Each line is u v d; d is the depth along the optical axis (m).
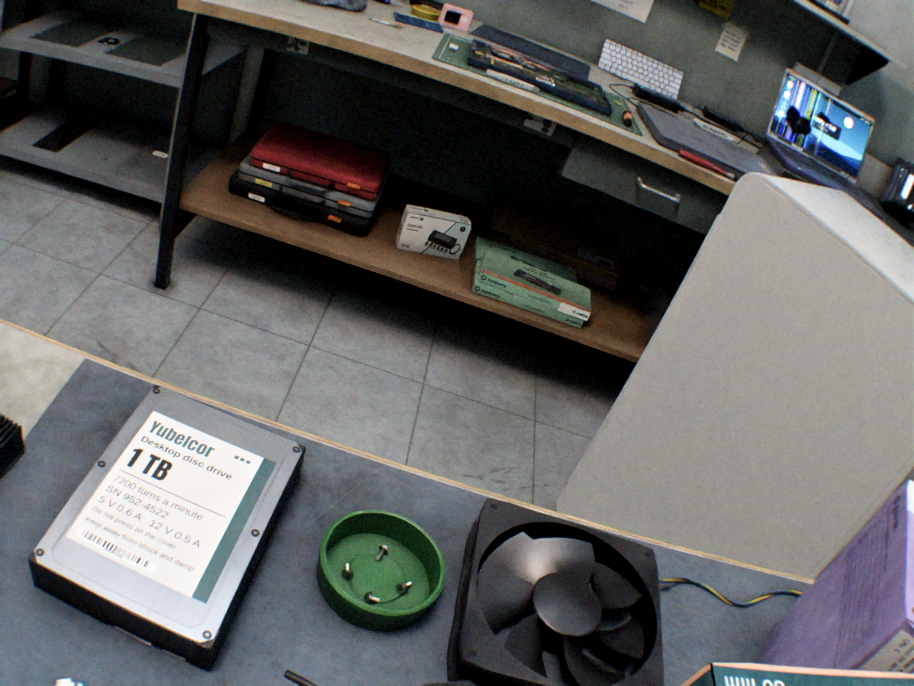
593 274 2.002
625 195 1.510
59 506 0.353
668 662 0.402
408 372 1.842
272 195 1.764
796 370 1.070
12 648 0.280
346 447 0.469
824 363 1.026
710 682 0.213
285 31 1.349
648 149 1.409
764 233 1.093
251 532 0.358
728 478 1.200
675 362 1.278
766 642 0.429
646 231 2.263
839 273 0.987
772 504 1.125
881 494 0.951
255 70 2.096
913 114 1.875
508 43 1.768
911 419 0.903
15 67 2.122
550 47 1.945
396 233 1.876
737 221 1.133
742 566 0.492
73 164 1.895
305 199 1.734
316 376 1.719
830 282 1.002
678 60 1.934
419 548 0.406
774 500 1.121
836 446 1.017
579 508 1.520
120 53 1.744
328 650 0.347
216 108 2.179
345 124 2.176
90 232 1.870
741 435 1.171
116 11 1.999
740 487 1.179
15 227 1.775
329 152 1.816
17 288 1.594
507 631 0.390
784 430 1.098
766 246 1.093
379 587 0.384
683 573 0.467
